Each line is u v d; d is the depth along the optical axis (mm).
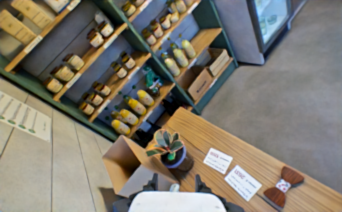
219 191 598
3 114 693
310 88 1470
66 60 1132
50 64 1328
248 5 1427
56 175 615
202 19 1827
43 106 1076
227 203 197
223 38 1844
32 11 982
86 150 985
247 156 613
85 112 1324
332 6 1828
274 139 1401
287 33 1975
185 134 841
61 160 718
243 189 557
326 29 1711
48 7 1209
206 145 737
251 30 1612
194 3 1476
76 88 1491
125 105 1809
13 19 950
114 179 601
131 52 1651
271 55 1924
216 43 1999
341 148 1130
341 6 1762
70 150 849
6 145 563
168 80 1719
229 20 1698
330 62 1500
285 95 1563
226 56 1965
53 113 1100
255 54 1831
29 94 1076
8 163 506
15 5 955
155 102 1639
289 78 1637
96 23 1405
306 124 1330
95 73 1536
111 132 1568
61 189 573
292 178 492
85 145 1036
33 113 892
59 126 997
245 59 2009
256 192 534
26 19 1168
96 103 1339
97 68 1531
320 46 1643
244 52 1924
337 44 1556
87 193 656
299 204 462
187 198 179
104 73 1580
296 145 1287
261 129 1511
